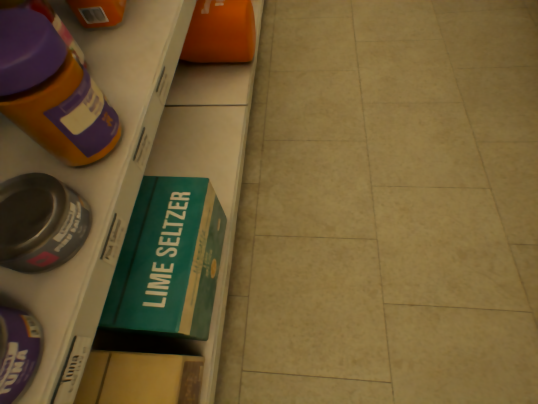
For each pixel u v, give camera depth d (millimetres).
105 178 321
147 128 367
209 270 526
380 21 1143
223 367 638
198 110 801
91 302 273
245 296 704
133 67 404
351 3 1210
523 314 643
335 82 1008
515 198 767
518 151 831
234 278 726
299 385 612
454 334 634
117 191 311
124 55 418
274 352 644
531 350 612
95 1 415
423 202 781
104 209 303
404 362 617
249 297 702
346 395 598
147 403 387
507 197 770
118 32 444
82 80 276
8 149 351
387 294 682
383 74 1010
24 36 240
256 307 690
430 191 794
